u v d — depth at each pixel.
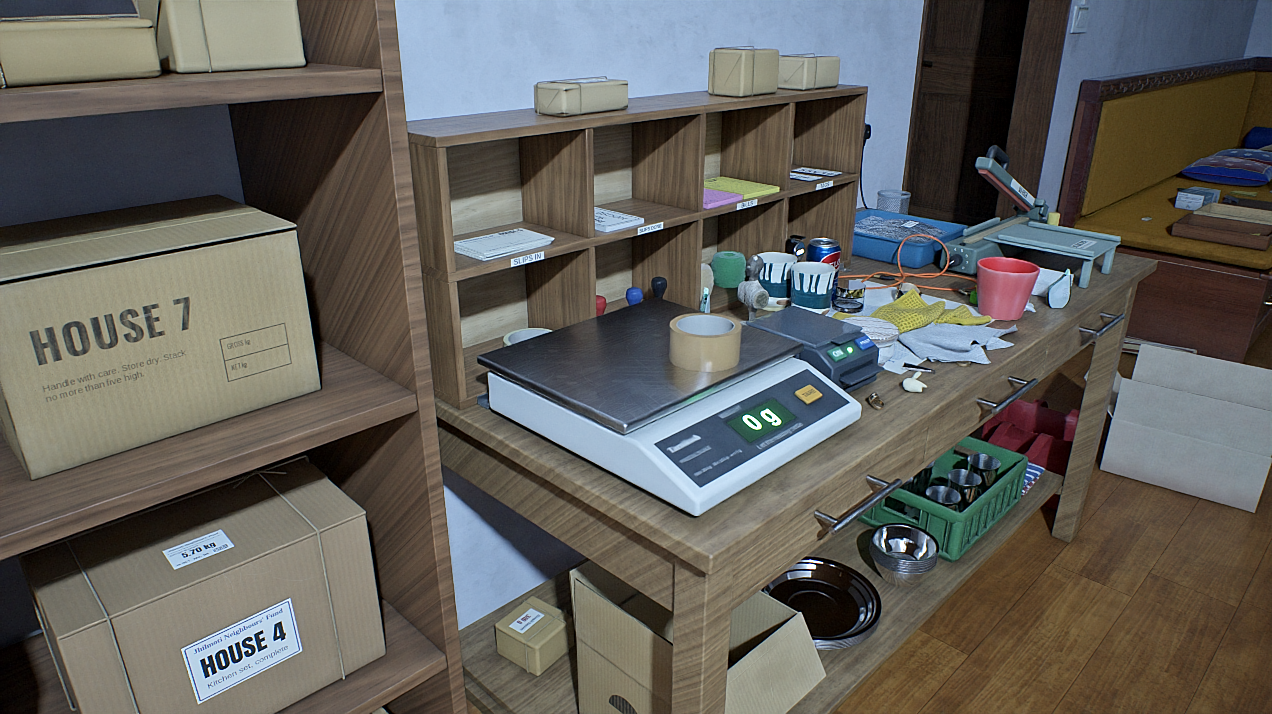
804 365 1.177
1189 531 2.228
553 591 1.749
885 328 1.334
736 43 1.874
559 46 1.535
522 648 1.518
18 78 0.675
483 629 1.642
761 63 1.510
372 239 0.951
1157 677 1.740
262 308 0.909
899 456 1.241
